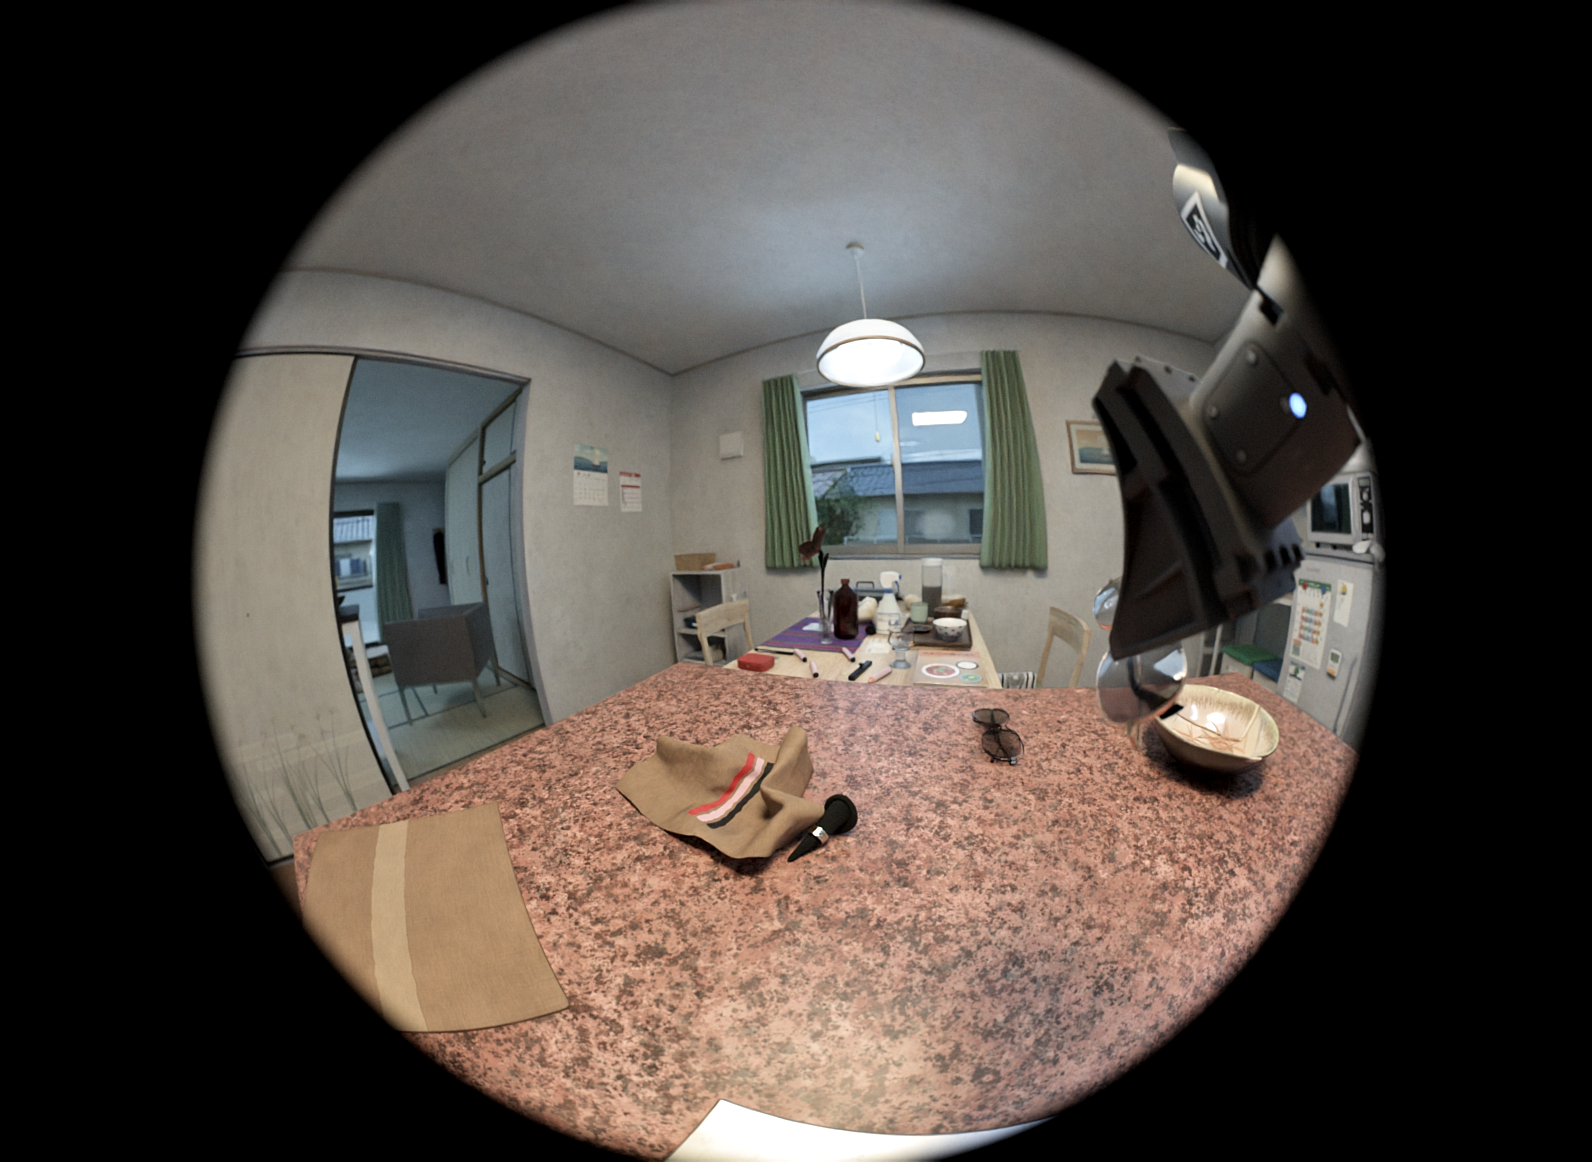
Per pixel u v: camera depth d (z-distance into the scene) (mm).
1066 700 492
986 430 1553
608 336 1679
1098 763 309
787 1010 113
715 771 369
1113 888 135
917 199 777
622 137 412
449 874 149
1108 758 310
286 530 328
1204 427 51
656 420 2276
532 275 954
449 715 1628
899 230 978
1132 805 216
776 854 274
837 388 1966
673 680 734
